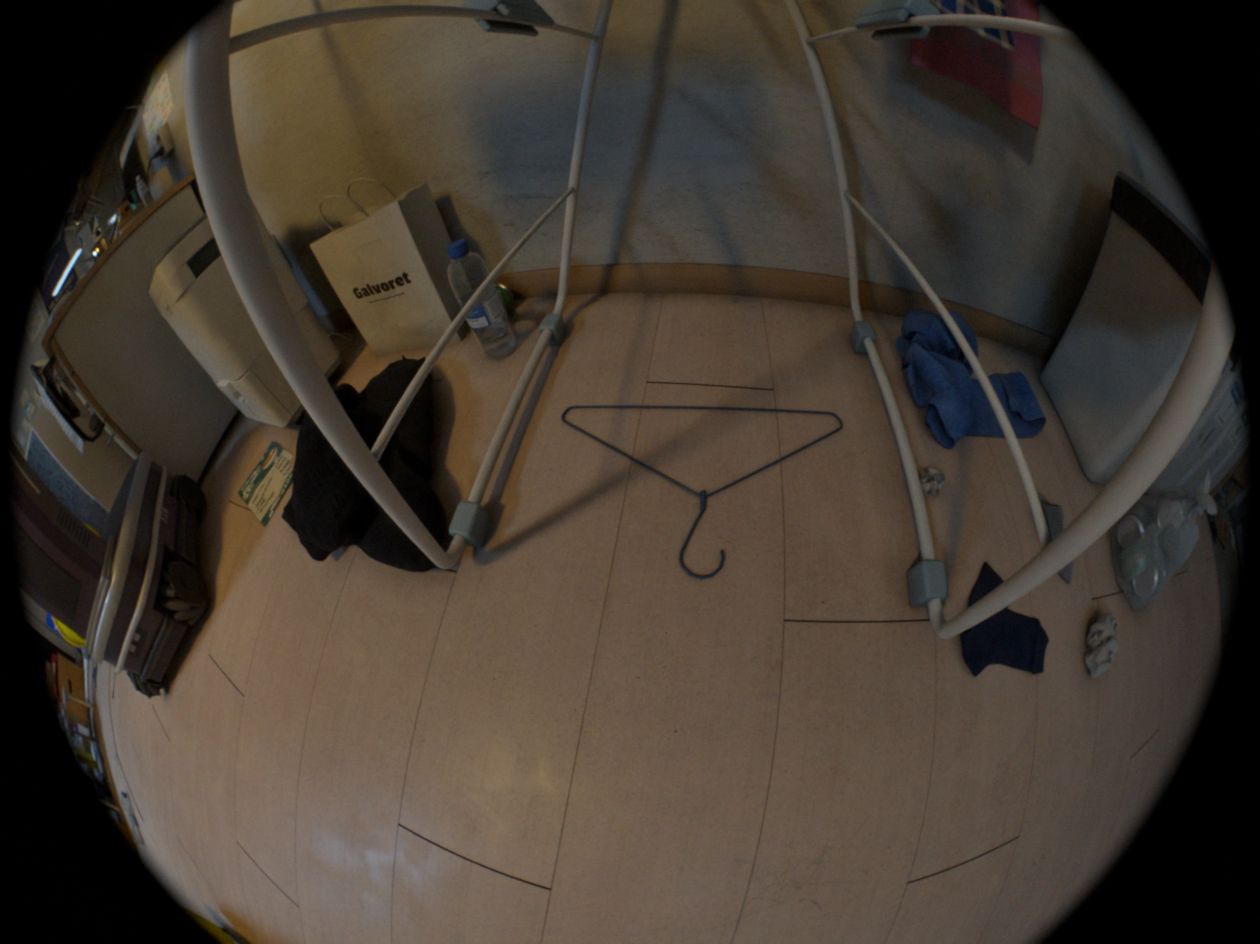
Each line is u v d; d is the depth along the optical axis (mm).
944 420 398
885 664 296
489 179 504
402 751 293
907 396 474
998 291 450
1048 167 197
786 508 406
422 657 354
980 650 269
